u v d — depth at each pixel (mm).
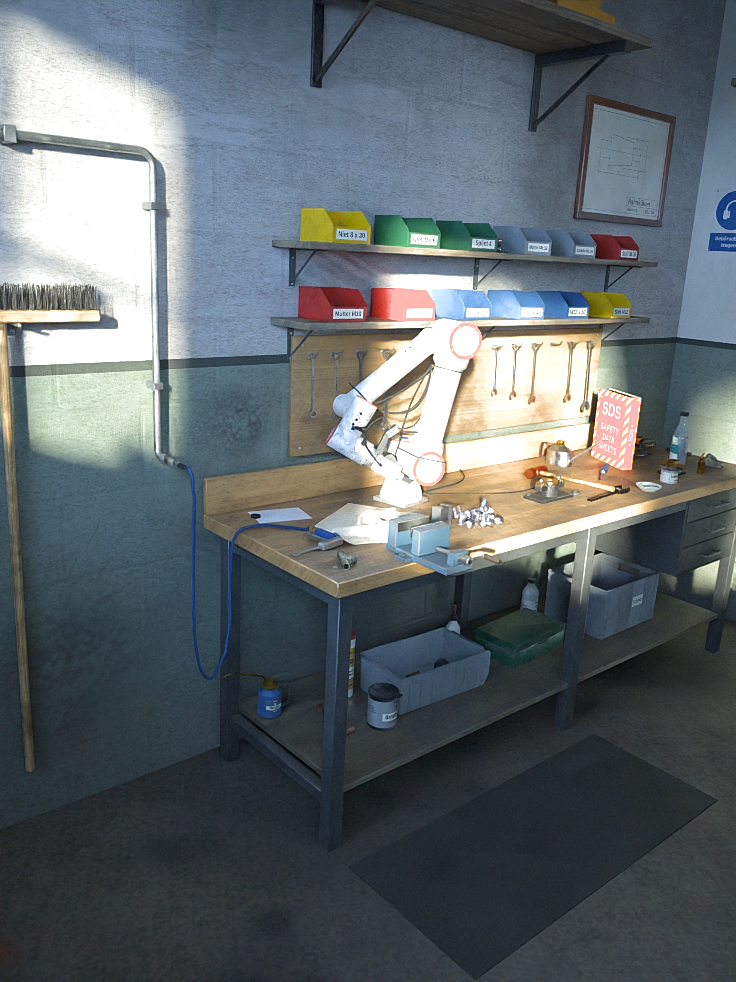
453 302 3037
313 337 2824
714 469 3694
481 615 3816
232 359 2661
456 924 2250
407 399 3174
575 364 3799
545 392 3706
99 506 2487
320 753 2643
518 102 3203
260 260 2641
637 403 3527
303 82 2591
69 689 2565
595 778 2922
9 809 2531
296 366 2807
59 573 2456
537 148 3330
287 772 2623
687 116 3931
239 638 2817
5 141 2045
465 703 2985
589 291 3765
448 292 3048
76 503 2438
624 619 3637
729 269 4073
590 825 2676
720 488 3491
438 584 3570
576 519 2866
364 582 2269
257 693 3059
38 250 2205
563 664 3173
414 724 2835
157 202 2326
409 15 2767
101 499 2486
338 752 2422
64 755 2608
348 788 2502
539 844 2576
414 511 2861
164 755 2855
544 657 3364
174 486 2634
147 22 2247
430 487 3169
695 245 4186
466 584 3533
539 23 2781
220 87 2422
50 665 2506
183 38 2319
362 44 2695
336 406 2797
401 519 2435
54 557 2434
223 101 2438
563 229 3549
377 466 2689
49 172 2177
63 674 2540
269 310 2706
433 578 2520
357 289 2736
